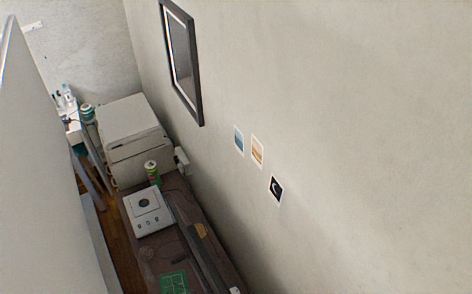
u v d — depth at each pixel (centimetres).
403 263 39.2
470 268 28.5
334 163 47.5
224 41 68.3
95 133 201.3
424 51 26.5
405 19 27.1
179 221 110.9
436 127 28.3
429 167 30.7
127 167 168.7
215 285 93.4
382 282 45.1
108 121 166.2
